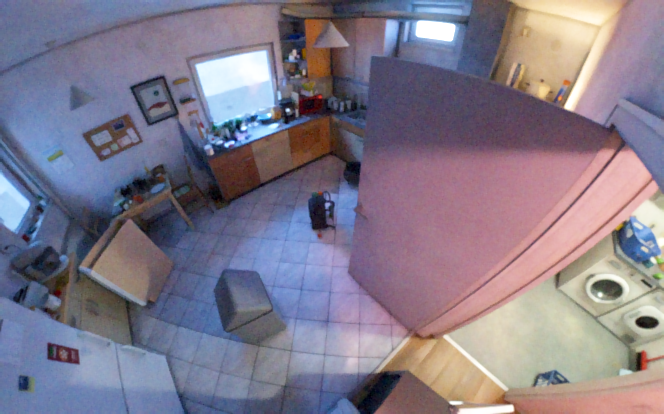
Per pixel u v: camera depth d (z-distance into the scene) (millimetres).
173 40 1749
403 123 824
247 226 2670
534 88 1321
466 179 715
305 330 1761
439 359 1506
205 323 1767
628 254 1067
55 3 444
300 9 2403
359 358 1574
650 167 146
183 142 2509
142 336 1598
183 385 1344
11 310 447
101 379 731
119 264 1481
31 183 1296
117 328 1391
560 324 1508
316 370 1512
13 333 409
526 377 1251
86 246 1802
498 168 597
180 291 1992
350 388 1402
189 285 2050
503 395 1196
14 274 816
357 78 2721
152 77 1829
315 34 2504
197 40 1913
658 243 952
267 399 1336
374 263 1618
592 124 326
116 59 1476
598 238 463
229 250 2399
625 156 301
